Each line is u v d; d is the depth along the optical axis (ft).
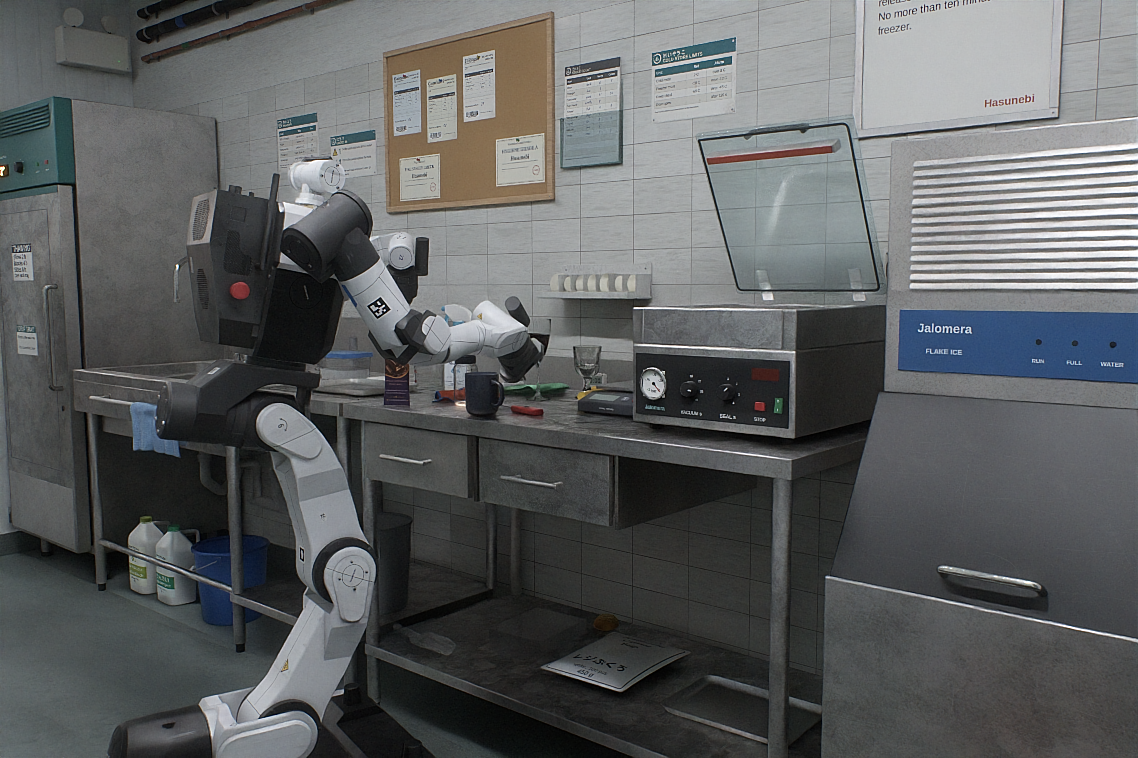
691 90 8.828
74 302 12.681
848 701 6.000
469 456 7.940
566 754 8.336
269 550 13.967
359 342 12.160
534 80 10.008
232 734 6.382
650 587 9.586
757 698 7.862
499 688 8.089
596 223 9.670
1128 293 5.539
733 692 7.979
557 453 7.280
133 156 13.126
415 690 9.662
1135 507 5.238
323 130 12.418
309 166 6.554
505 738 8.634
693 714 7.575
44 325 12.600
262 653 10.648
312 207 6.594
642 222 9.308
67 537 13.074
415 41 11.173
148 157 13.279
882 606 5.809
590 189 9.686
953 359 6.195
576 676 8.132
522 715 9.092
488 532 10.689
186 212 13.733
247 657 10.535
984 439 5.876
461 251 10.951
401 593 10.031
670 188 9.071
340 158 12.219
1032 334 5.878
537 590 10.592
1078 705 5.144
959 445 5.948
